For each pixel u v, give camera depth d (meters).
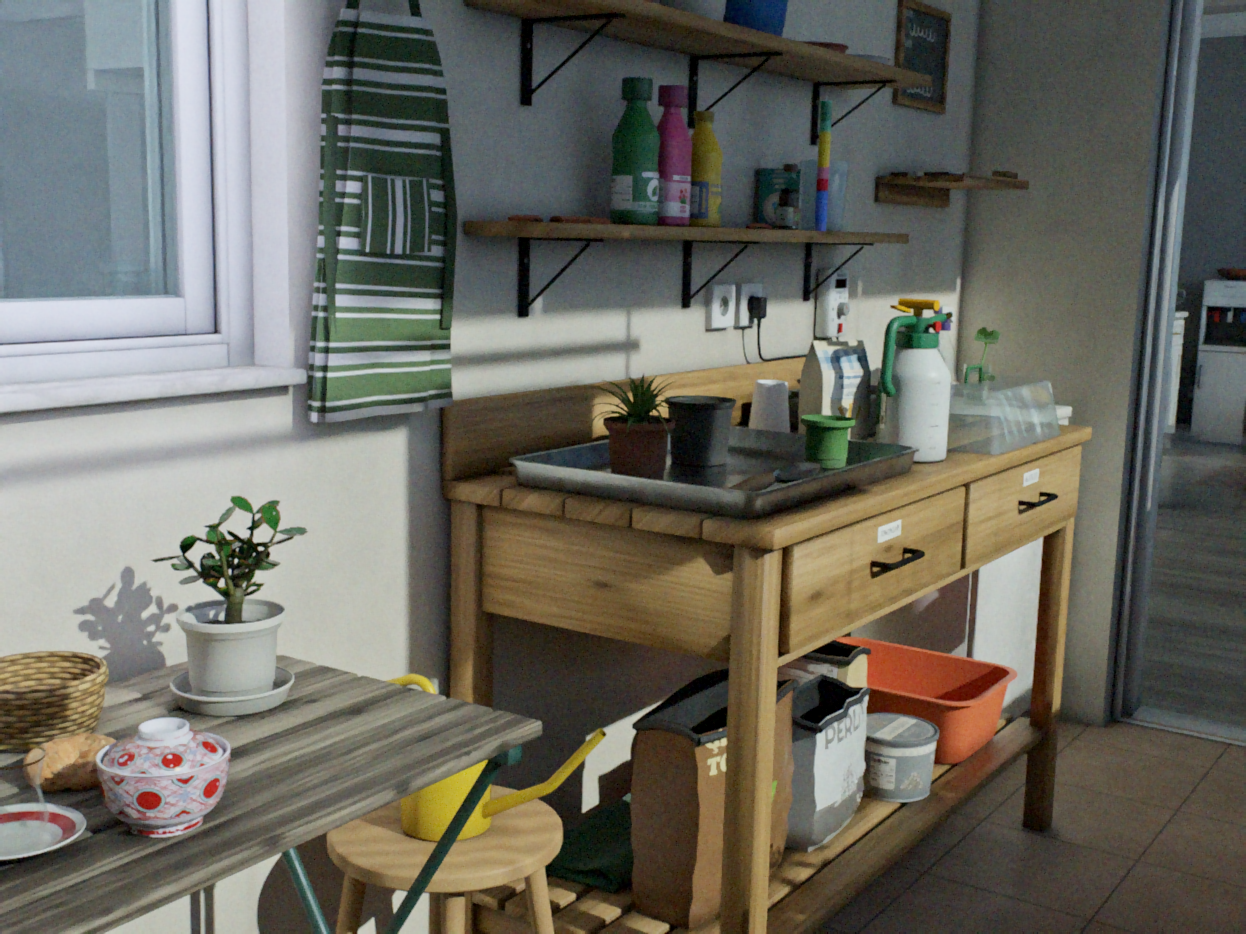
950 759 2.881
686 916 2.173
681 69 2.643
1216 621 4.953
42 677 1.587
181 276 1.872
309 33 1.896
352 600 2.081
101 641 1.732
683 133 2.470
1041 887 2.881
